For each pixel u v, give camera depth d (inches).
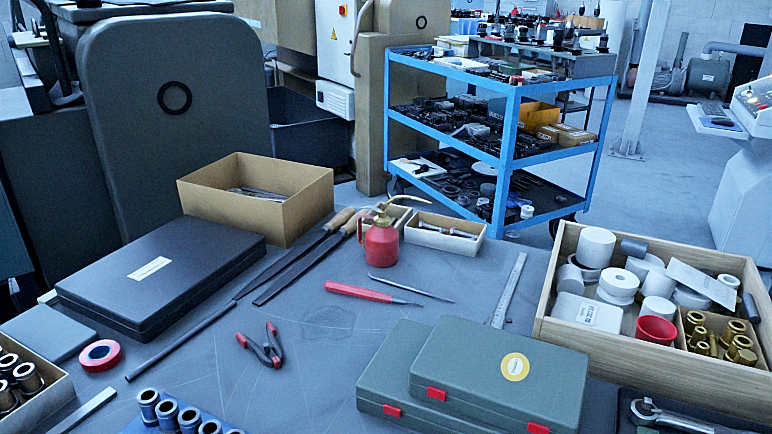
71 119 42.52
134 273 30.72
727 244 97.03
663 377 23.63
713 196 130.54
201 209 38.73
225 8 47.26
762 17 218.70
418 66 95.79
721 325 27.74
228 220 37.99
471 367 21.59
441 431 21.58
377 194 126.13
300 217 37.74
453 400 20.91
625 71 231.00
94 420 22.33
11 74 177.14
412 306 30.86
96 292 28.81
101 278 30.14
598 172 144.57
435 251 36.93
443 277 33.83
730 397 22.60
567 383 20.76
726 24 226.28
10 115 40.45
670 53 242.02
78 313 29.39
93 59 38.30
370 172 121.90
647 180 139.80
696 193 132.12
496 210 85.03
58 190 44.00
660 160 155.60
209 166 41.58
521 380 20.89
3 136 39.62
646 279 30.13
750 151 96.15
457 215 117.20
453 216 116.69
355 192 128.16
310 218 39.25
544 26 148.21
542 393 20.25
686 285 28.37
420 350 24.76
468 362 21.87
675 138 177.93
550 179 138.76
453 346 22.80
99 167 45.59
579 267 34.29
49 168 42.84
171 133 44.65
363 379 22.92
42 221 44.07
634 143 156.10
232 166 44.36
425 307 30.79
